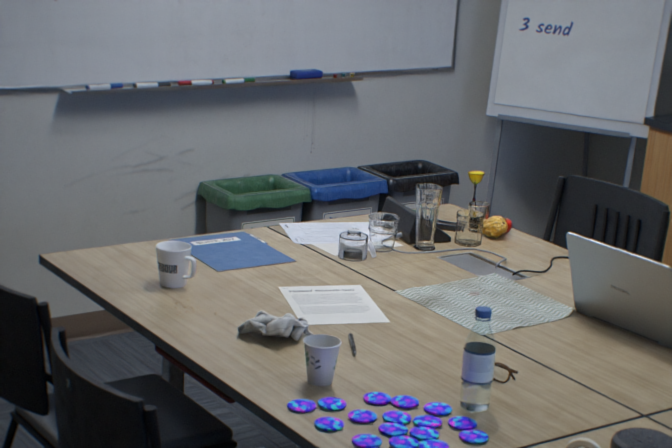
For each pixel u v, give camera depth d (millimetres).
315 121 5351
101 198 4914
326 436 2621
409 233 3865
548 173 6190
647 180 5348
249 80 5043
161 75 4886
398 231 3935
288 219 5125
